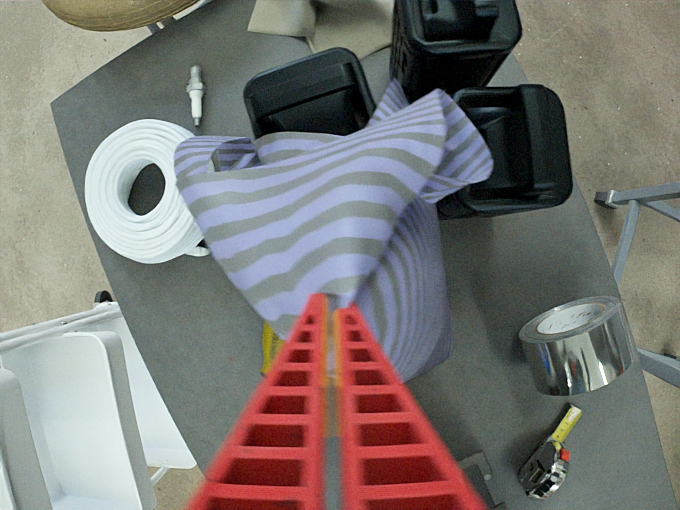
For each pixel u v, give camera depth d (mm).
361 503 58
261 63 545
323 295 132
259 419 78
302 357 103
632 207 904
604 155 1099
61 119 571
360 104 331
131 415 782
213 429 558
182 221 496
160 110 557
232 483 67
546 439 509
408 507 60
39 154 1236
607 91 1094
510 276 524
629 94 1088
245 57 547
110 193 507
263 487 61
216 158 551
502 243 525
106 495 813
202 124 552
